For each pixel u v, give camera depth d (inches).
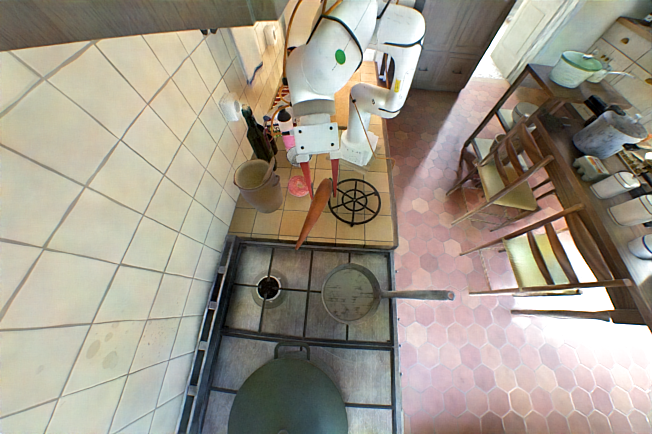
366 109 21.98
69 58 8.39
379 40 13.97
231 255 22.98
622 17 67.44
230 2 4.67
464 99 94.96
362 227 25.70
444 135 82.68
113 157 11.04
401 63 14.89
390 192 27.97
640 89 64.10
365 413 18.00
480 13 65.97
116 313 11.60
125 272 12.20
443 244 60.92
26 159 7.38
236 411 13.78
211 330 19.26
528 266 40.11
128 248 12.37
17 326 7.26
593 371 44.22
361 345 19.79
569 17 72.29
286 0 5.60
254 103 30.52
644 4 64.70
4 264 6.90
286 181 29.10
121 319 11.92
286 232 25.55
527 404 42.10
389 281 22.23
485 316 51.33
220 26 5.18
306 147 12.69
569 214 29.45
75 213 9.32
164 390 15.33
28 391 7.50
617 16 69.38
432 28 72.32
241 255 25.40
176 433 15.44
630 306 28.19
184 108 16.40
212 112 20.38
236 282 23.88
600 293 52.67
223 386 19.07
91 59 9.29
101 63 9.77
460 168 74.43
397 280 56.44
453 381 45.02
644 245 26.84
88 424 9.77
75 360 9.34
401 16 12.47
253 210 27.06
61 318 8.80
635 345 46.21
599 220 31.74
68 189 8.96
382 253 23.68
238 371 19.70
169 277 16.06
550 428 39.77
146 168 13.37
